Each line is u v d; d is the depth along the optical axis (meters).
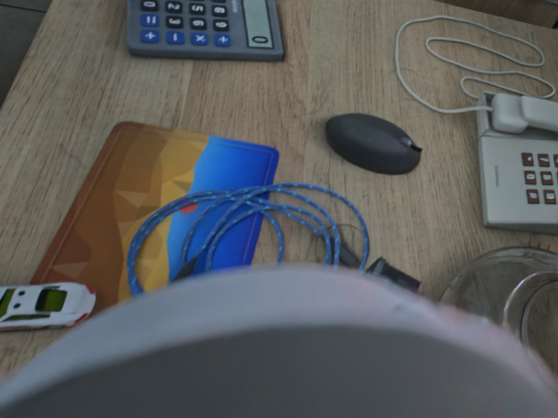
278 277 0.078
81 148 0.404
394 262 0.471
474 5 0.954
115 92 0.443
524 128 0.607
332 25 0.612
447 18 0.721
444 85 0.641
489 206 0.541
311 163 0.491
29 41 1.142
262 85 0.517
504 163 0.581
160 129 0.441
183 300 0.069
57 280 0.348
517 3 0.973
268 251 0.425
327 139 0.508
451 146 0.587
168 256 0.387
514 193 0.560
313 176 0.484
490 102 0.633
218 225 0.413
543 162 0.594
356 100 0.562
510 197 0.555
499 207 0.543
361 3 0.659
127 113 0.437
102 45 0.463
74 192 0.384
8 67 1.090
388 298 0.082
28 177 0.376
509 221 0.537
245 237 0.422
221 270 0.399
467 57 0.694
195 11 0.512
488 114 0.619
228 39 0.511
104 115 0.427
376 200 0.500
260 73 0.524
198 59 0.499
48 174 0.383
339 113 0.541
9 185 0.368
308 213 0.447
